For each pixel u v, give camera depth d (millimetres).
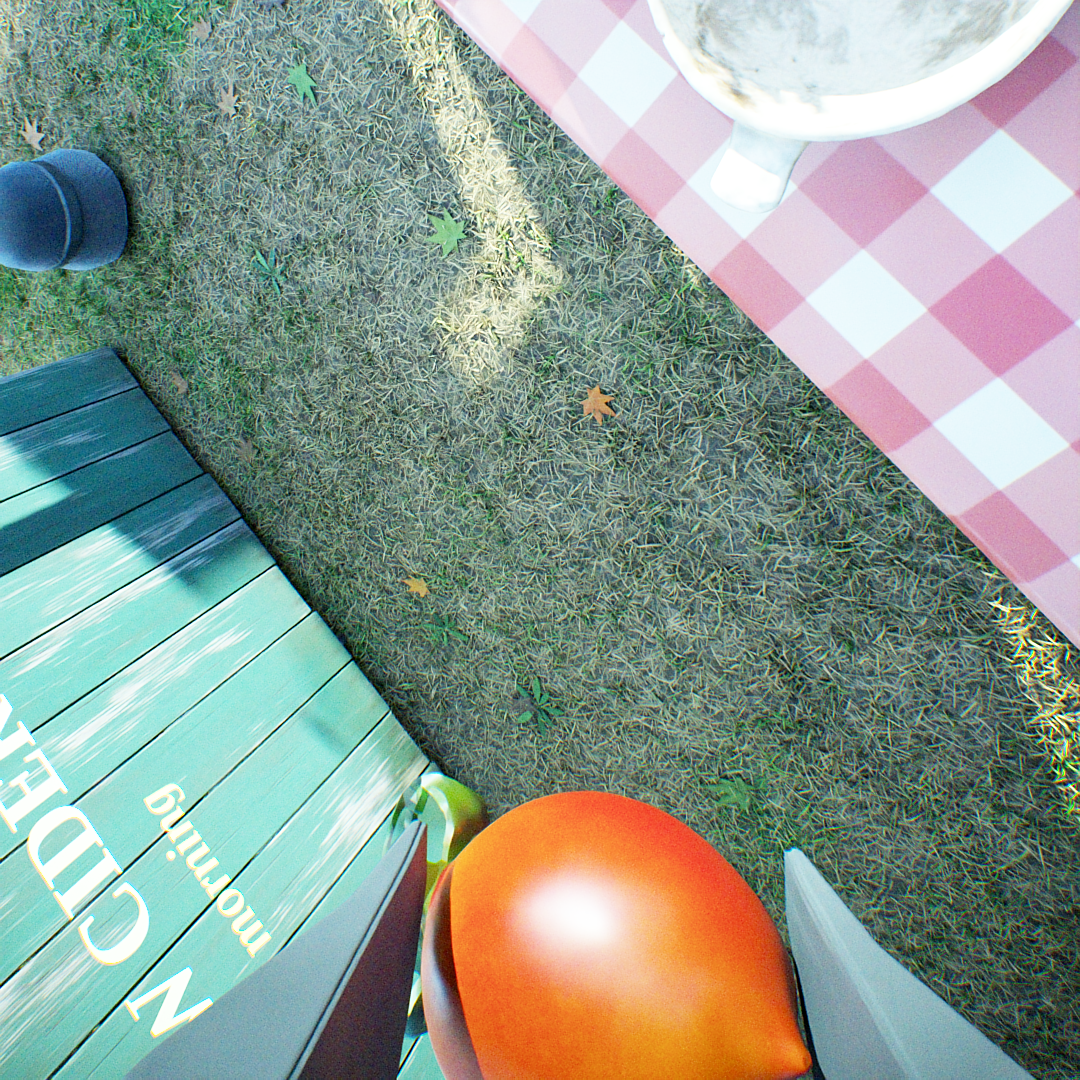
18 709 1321
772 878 1395
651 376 1306
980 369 283
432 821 1595
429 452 1556
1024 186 266
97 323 1937
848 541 1213
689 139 314
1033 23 218
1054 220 264
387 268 1512
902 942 1307
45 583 1474
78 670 1410
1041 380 275
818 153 293
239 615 1648
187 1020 1186
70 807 1274
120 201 1773
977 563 1126
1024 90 261
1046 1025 1222
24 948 1137
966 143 271
